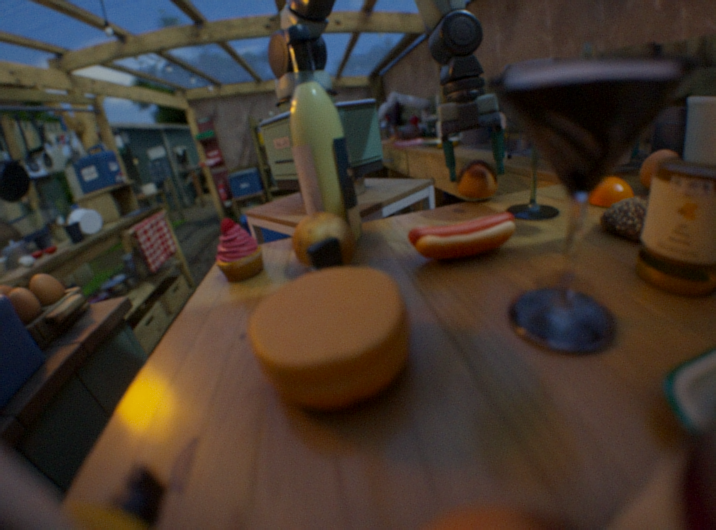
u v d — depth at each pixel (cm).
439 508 11.0
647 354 14.6
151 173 668.3
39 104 1432.1
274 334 17.6
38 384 23.0
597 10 82.1
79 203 169.7
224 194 434.5
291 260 40.7
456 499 11.1
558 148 13.9
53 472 21.6
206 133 391.0
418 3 40.0
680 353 13.7
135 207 200.0
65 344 29.8
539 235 33.1
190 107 401.4
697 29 51.0
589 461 10.7
